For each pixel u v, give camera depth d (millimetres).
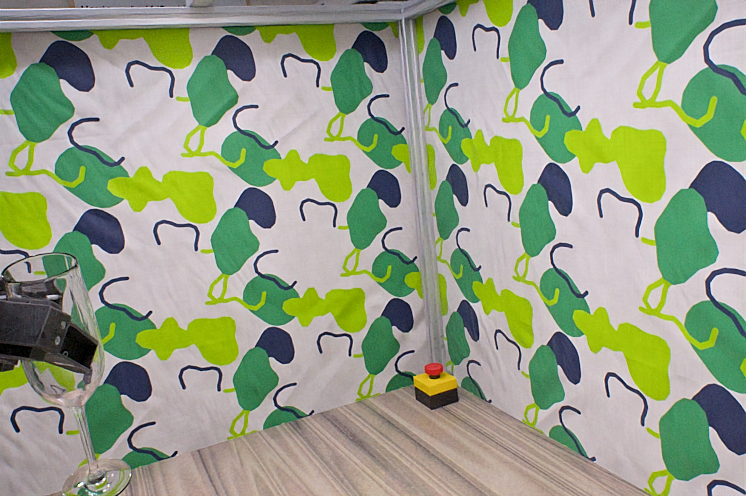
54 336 389
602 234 930
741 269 741
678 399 858
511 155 1090
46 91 1047
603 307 955
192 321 1199
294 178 1253
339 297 1328
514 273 1142
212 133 1173
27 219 1057
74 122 1070
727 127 726
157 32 1110
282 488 1061
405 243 1382
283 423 1307
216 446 1238
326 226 1296
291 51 1219
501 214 1146
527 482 1000
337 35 1256
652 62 801
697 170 770
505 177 1116
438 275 1395
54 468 1124
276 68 1210
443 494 992
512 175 1097
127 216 1126
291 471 1113
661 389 881
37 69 1037
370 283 1356
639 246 872
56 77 1051
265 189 1230
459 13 1154
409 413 1290
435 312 1411
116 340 1143
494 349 1245
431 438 1176
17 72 1025
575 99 932
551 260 1044
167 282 1170
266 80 1205
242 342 1247
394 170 1348
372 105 1307
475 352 1312
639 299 889
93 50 1070
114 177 1108
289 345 1292
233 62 1174
